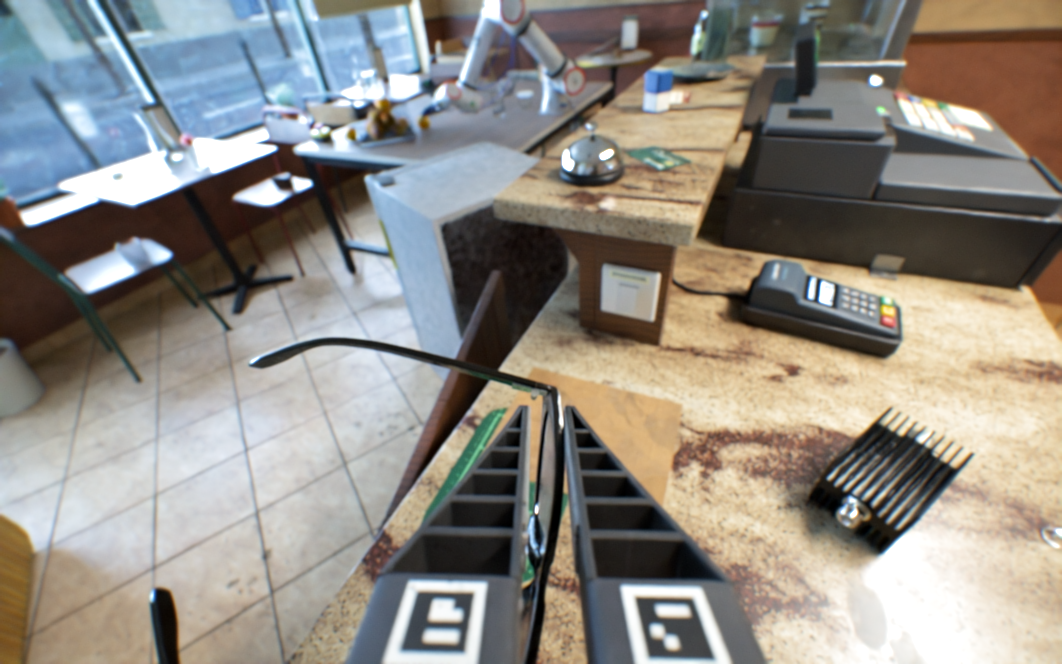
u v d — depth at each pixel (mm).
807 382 529
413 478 608
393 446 1621
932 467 389
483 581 100
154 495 1548
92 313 1809
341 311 2329
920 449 387
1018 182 584
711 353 580
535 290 1512
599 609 94
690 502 426
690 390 535
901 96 791
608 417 512
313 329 2226
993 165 630
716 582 100
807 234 702
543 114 2242
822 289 583
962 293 631
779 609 352
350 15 3378
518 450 152
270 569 1311
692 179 538
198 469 1616
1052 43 1387
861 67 1071
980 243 608
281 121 2561
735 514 413
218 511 1475
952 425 467
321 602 1228
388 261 2705
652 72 743
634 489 135
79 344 2301
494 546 116
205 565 1337
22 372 1919
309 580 1276
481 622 91
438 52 3908
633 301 552
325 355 2059
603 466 153
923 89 1583
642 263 530
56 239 2193
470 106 1951
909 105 754
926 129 673
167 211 2587
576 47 3829
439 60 3934
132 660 1158
